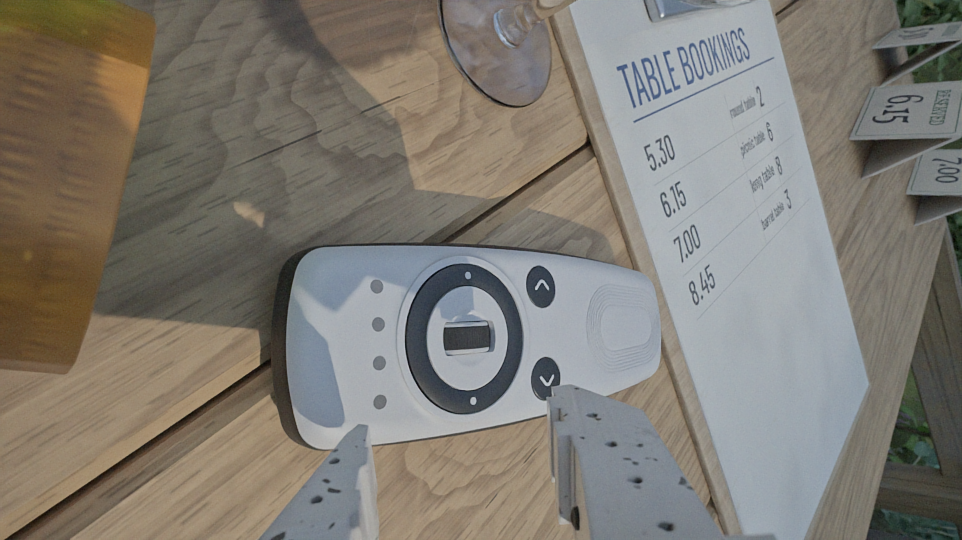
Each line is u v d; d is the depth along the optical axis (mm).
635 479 79
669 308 230
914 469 1044
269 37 133
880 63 529
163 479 109
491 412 140
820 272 351
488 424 141
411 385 125
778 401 290
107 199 62
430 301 130
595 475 80
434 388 128
